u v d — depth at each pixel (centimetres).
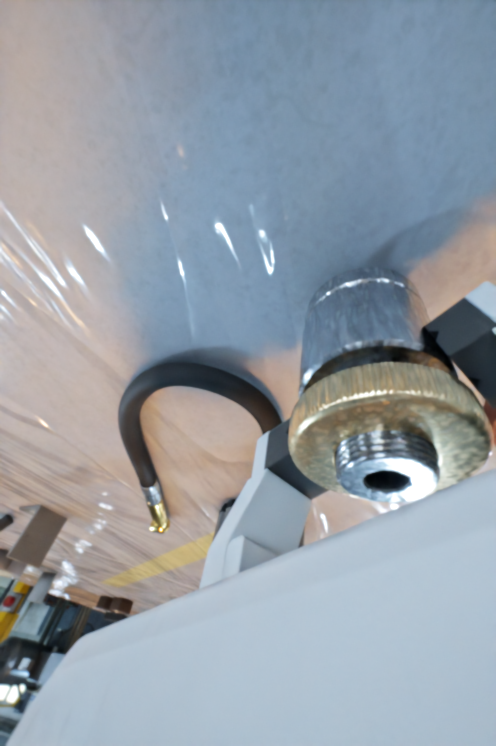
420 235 9.5
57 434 21.6
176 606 5.9
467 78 7.1
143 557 42.1
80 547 43.3
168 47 7.4
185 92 8.0
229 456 20.3
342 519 24.4
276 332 12.8
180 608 5.7
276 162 8.7
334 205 9.3
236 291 11.8
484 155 8.0
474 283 10.2
